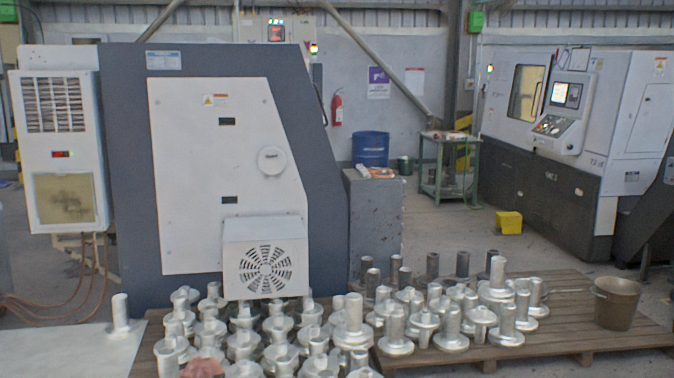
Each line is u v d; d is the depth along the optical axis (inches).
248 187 144.47
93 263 148.03
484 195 265.82
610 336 134.38
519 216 218.90
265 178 143.99
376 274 147.76
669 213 162.60
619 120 174.85
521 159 228.42
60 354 125.18
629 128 176.07
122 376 116.70
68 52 137.75
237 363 105.65
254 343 116.33
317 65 233.82
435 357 124.66
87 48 138.18
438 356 125.07
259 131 141.36
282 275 133.31
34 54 136.70
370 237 165.96
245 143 141.56
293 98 141.01
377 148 314.26
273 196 146.11
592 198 182.16
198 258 147.07
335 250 152.97
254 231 134.23
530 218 222.85
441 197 259.62
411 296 134.45
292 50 138.08
